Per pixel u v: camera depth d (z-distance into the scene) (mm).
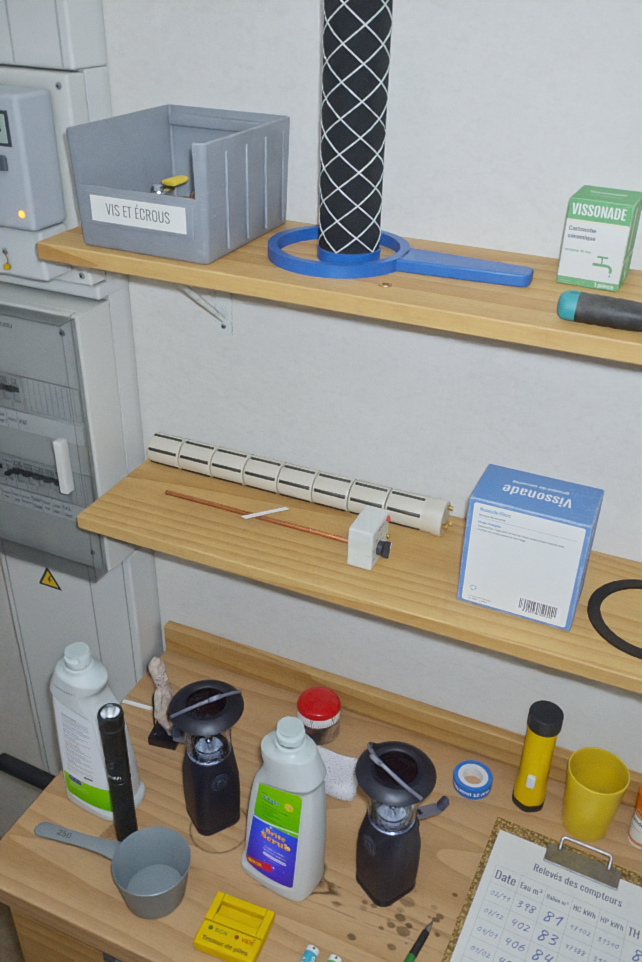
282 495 1080
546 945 981
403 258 817
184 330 1101
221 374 1110
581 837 1100
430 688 1221
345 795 1132
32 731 1698
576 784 1062
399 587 942
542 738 1070
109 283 1060
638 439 929
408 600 923
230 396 1120
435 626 901
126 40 949
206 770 1041
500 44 804
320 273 799
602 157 815
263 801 970
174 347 1119
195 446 1116
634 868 1072
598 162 818
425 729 1234
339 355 1028
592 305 698
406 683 1235
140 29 937
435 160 877
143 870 1049
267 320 1045
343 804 1142
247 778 1174
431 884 1047
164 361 1137
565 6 769
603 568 981
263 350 1067
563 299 707
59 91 924
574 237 779
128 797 1004
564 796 1111
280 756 924
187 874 997
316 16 858
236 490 1102
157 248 833
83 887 1032
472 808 1142
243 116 920
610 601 931
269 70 902
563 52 787
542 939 987
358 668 1259
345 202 797
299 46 878
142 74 960
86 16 919
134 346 1145
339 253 822
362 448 1077
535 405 958
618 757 1093
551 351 922
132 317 1124
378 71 746
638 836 1086
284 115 904
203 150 765
